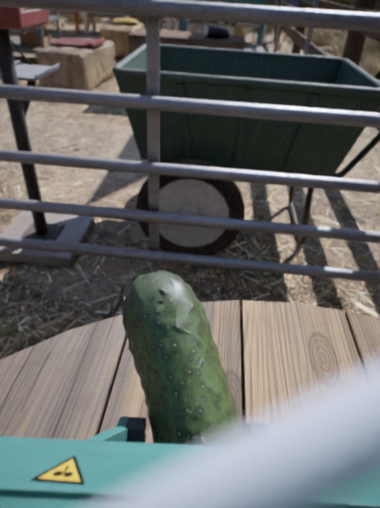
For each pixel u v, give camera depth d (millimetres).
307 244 1698
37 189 1444
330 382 384
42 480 134
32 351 395
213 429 190
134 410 348
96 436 184
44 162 1146
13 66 1198
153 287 216
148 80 1019
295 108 1004
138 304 214
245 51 1673
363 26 878
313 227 1209
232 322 444
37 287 1378
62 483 133
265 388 374
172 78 1216
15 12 1025
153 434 207
